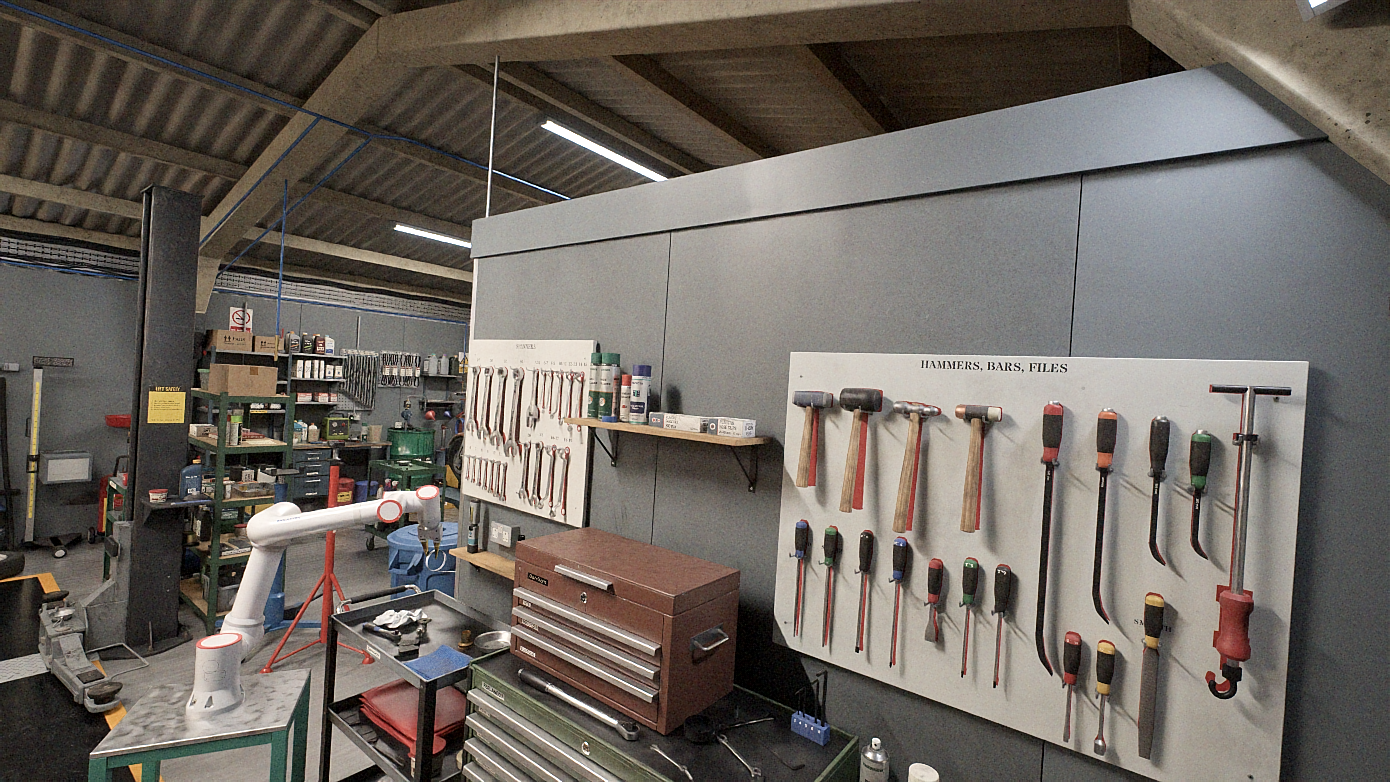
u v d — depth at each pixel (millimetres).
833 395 1656
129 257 5800
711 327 1957
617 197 2222
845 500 1538
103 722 2911
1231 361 1156
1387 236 1058
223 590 3967
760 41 2002
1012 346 1415
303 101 4169
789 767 1410
